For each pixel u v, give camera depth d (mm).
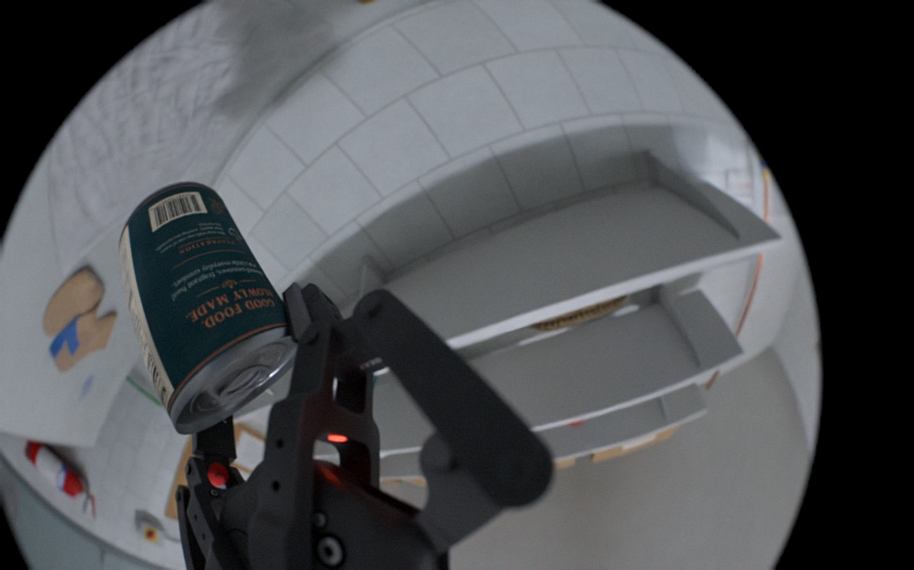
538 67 122
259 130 257
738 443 311
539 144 254
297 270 548
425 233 450
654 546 467
